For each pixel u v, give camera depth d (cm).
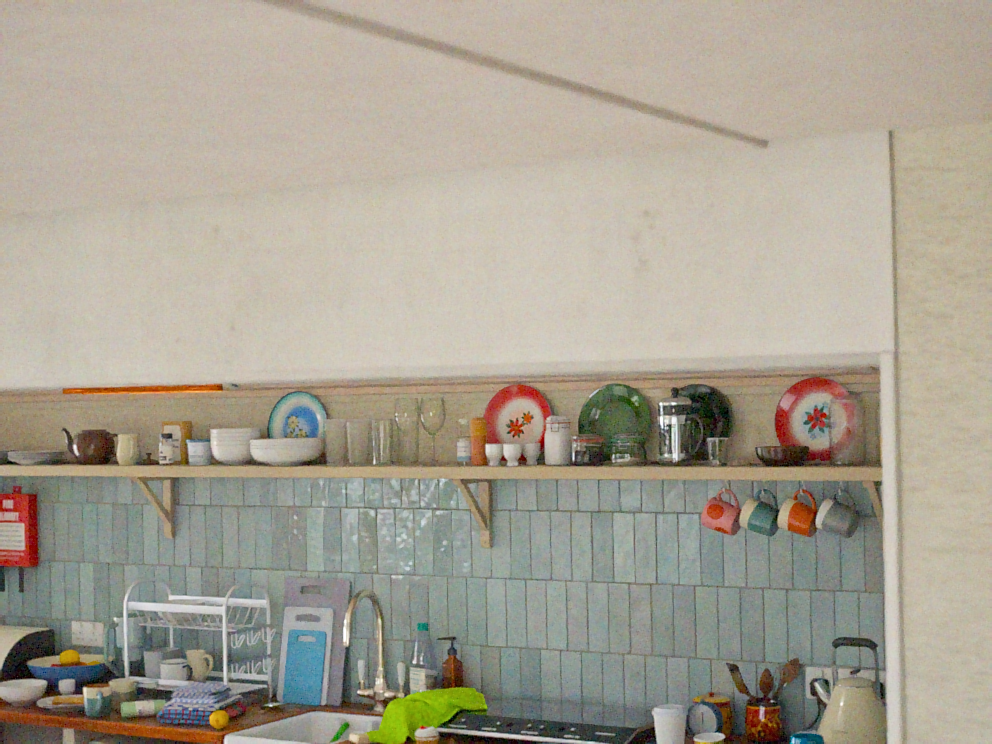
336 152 184.9
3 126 162.8
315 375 211.3
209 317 219.3
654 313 189.3
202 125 165.0
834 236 179.3
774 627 492.8
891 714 175.8
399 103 155.2
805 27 126.0
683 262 187.6
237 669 586.2
